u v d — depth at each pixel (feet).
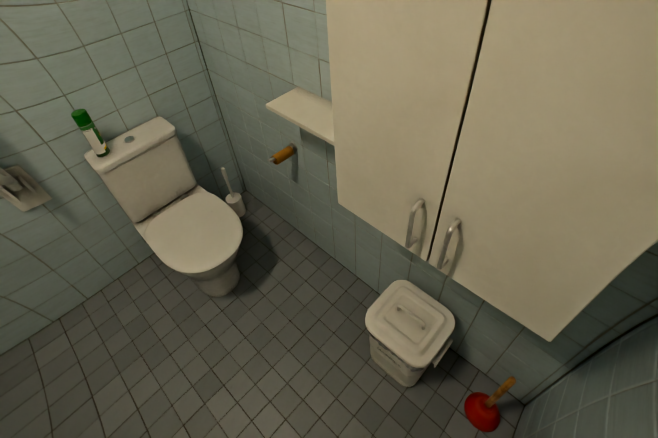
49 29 4.115
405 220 2.741
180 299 6.036
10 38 3.967
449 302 4.601
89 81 4.629
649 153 1.362
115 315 5.846
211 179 7.011
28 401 5.111
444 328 4.275
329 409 4.752
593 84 1.362
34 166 4.601
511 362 4.356
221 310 5.873
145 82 5.208
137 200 5.333
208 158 6.724
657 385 2.333
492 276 2.392
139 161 5.071
